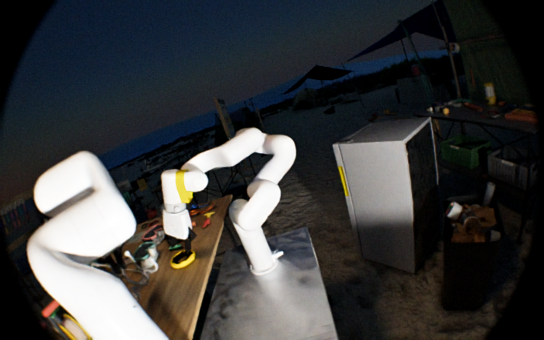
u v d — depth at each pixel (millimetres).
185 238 797
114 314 206
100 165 325
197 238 1035
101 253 273
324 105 18088
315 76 20126
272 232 2378
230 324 699
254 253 905
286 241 1097
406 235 1185
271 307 728
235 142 827
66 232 233
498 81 1369
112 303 211
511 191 1023
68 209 256
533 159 972
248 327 668
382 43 5487
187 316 564
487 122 1054
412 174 1084
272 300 759
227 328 684
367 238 1450
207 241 977
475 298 752
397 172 1096
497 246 630
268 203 819
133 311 230
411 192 1086
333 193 2763
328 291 1394
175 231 796
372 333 985
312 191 3035
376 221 1334
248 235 886
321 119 9973
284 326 634
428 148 1221
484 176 1284
